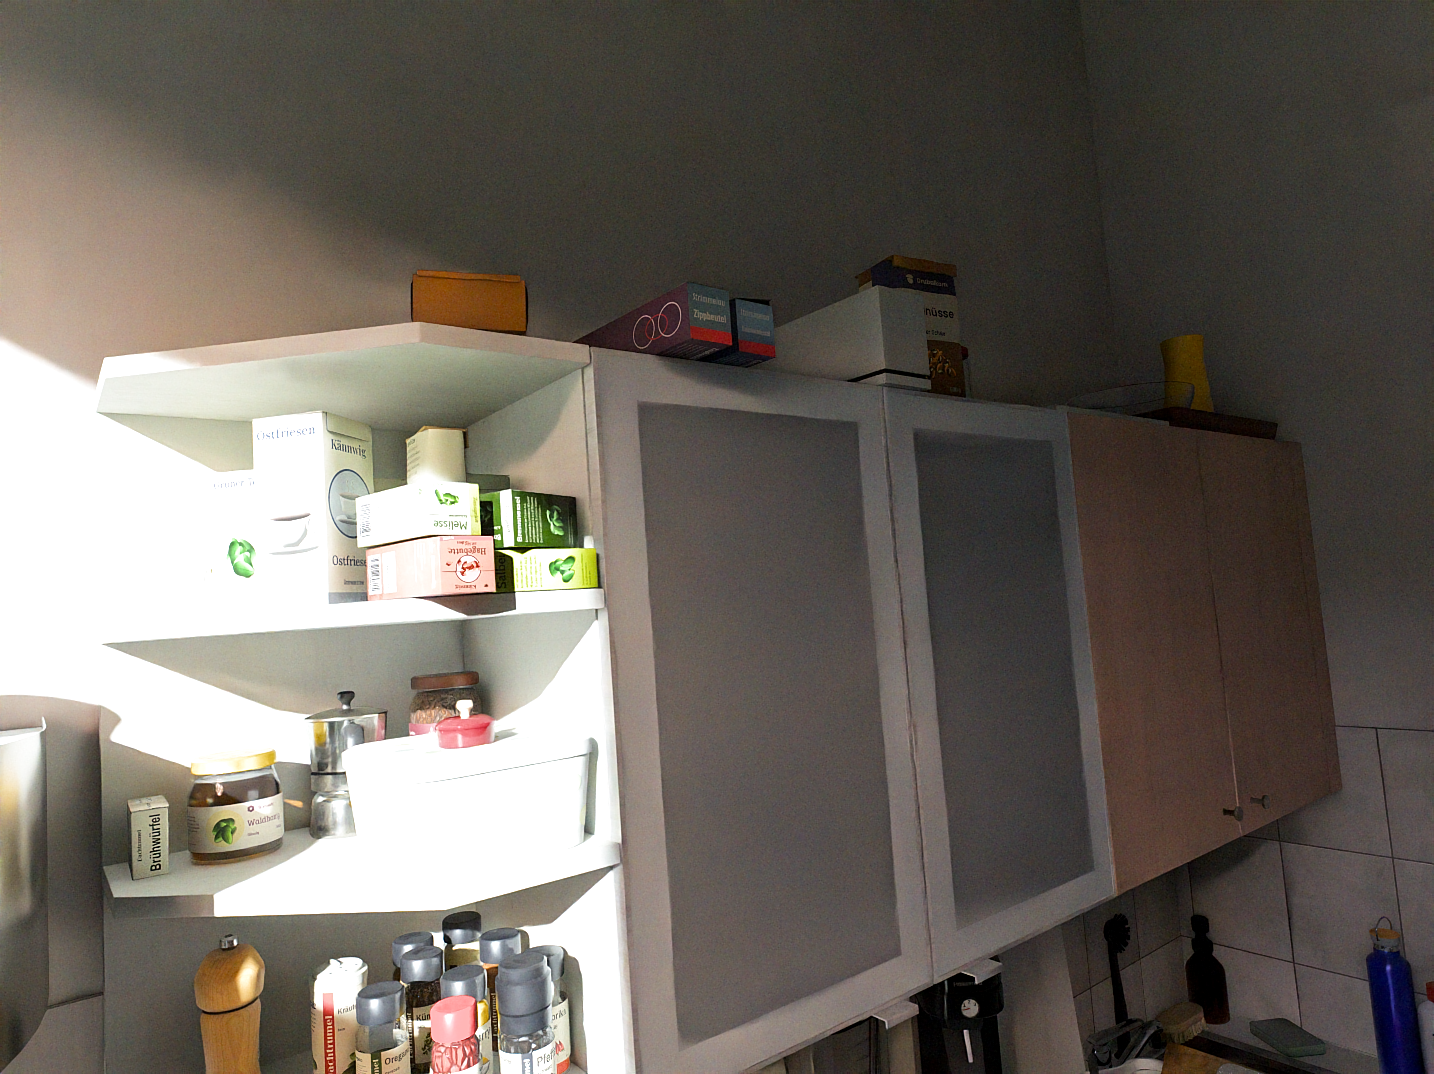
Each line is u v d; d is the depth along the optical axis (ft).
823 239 5.193
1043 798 3.914
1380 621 5.741
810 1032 2.995
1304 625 5.801
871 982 3.186
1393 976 5.439
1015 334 6.278
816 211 5.182
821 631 3.218
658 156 4.522
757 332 3.003
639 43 4.524
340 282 3.501
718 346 2.871
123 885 2.551
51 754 2.809
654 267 4.433
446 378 2.803
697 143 4.688
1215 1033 6.196
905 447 3.603
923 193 5.811
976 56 6.348
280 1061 3.018
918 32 5.962
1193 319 6.644
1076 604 4.230
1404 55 5.618
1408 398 5.615
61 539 2.882
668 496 2.875
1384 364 5.713
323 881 2.446
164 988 2.857
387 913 3.287
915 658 3.506
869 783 3.283
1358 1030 5.836
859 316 3.623
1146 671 4.546
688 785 2.805
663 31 4.628
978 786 3.656
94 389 2.978
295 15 3.505
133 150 3.120
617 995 2.654
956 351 4.071
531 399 3.074
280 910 2.372
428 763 2.353
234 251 3.282
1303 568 5.897
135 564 2.929
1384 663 5.725
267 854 2.797
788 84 5.152
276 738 3.126
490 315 2.616
